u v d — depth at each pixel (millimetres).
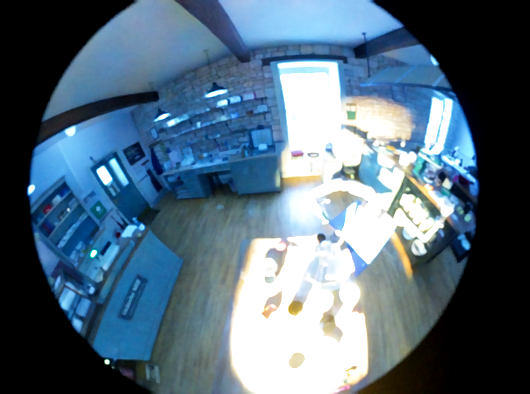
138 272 1052
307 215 2189
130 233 1286
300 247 969
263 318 606
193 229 2448
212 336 947
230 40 926
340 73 1587
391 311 636
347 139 2413
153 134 2861
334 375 201
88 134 1375
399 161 1308
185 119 2402
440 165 581
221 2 391
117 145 2223
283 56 1647
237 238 2113
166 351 701
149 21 314
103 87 756
